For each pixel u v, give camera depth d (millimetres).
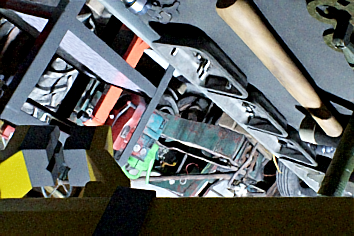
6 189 135
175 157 4689
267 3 358
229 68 521
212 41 494
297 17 356
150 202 105
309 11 328
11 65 3175
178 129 2740
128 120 2474
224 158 2547
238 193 2513
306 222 99
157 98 1872
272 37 389
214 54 495
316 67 430
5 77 2917
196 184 3569
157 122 2627
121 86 2007
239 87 535
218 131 2611
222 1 364
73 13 1398
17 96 1327
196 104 4186
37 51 1345
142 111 2511
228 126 2541
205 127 2662
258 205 104
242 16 358
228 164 2983
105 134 144
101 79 2102
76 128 147
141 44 2531
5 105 1311
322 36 366
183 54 577
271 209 103
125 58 2507
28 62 1345
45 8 1436
